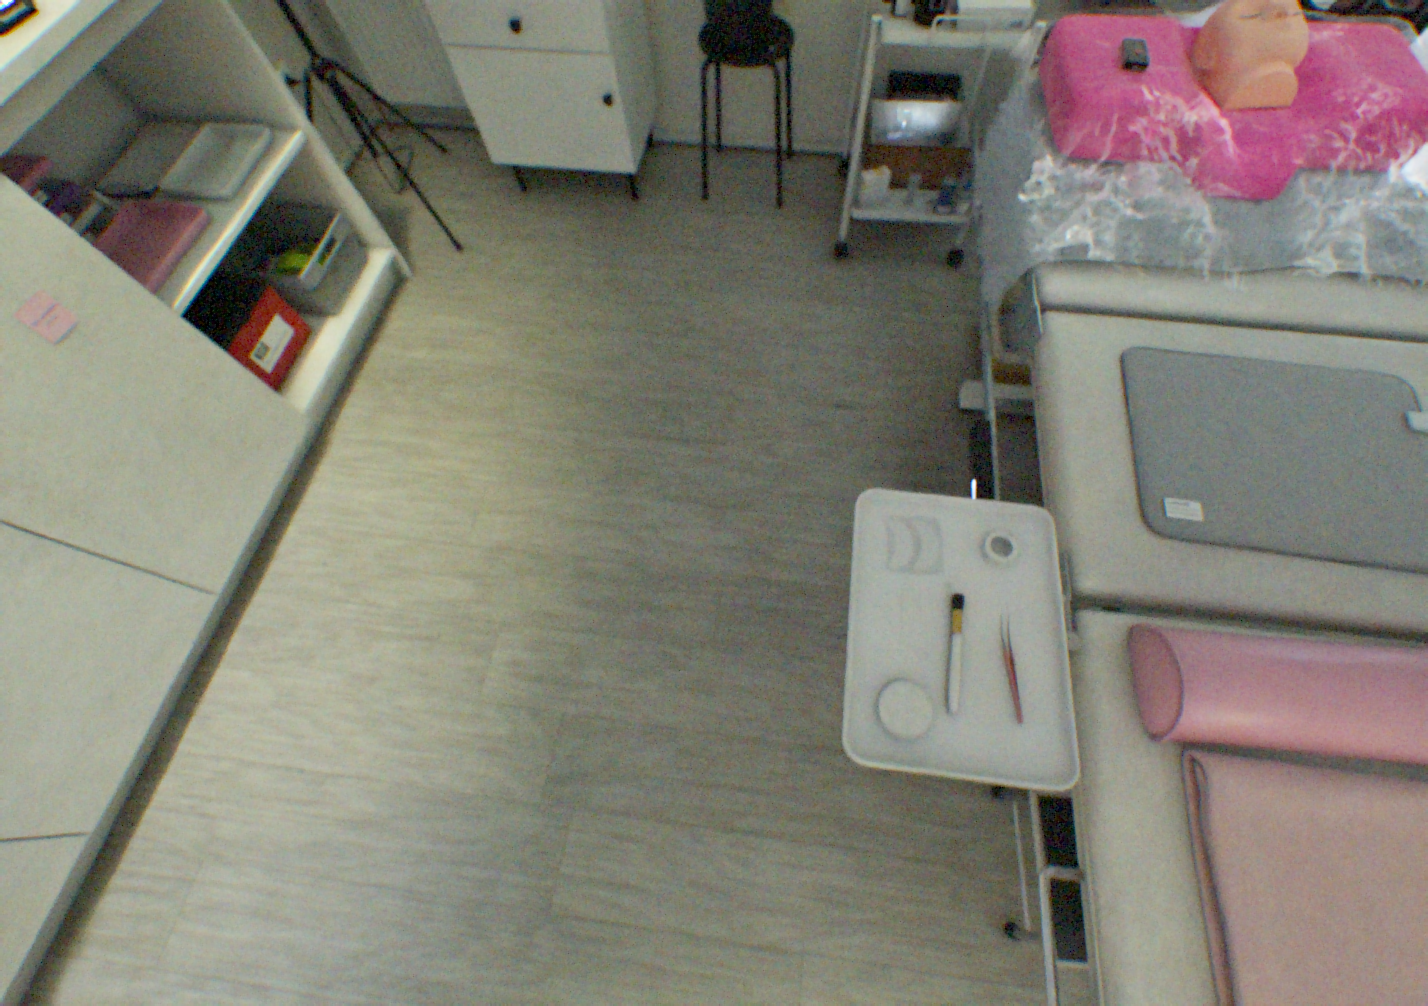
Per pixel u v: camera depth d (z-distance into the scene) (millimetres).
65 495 1058
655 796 1273
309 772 1300
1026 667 640
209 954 1161
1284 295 1007
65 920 1187
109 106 1446
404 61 2000
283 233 1830
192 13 1277
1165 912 633
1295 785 657
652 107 2039
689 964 1146
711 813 1258
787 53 1699
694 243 1996
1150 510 827
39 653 1046
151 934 1176
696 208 2070
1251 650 684
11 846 1036
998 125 1297
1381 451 861
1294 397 903
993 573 687
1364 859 638
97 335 1080
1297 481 841
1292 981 592
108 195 1394
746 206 2072
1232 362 935
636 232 2021
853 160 1664
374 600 1468
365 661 1404
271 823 1258
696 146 2212
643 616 1444
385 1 1841
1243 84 1041
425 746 1321
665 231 2022
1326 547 799
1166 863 652
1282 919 615
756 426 1677
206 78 1406
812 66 1944
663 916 1180
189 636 1312
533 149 1906
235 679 1389
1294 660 675
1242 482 841
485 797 1275
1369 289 1010
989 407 1082
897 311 1856
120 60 1392
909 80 1900
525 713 1349
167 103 1478
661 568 1497
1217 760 667
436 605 1461
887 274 1925
